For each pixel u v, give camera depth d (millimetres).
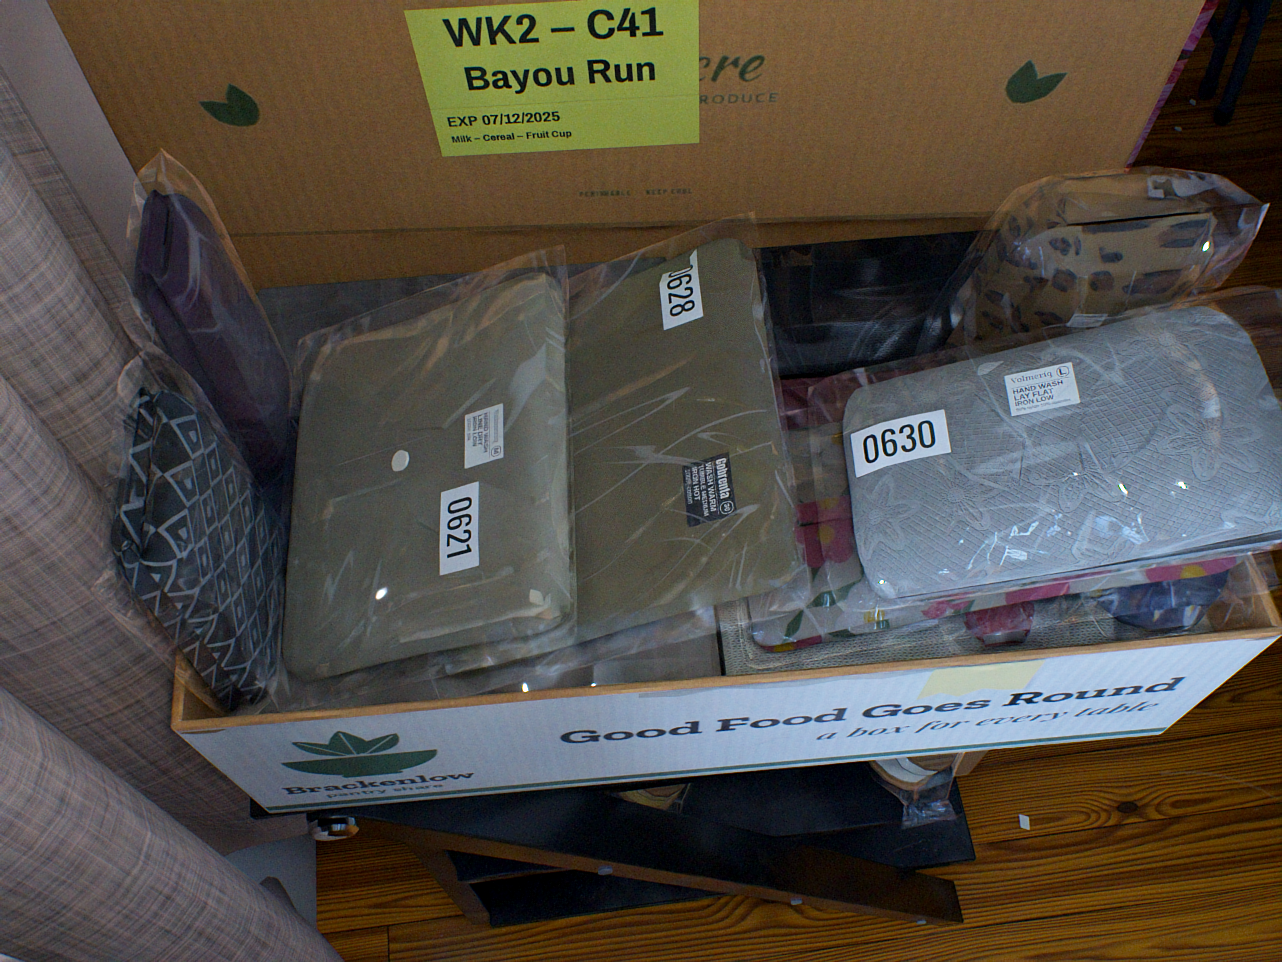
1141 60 542
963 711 583
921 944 1390
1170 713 618
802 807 1139
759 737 592
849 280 661
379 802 637
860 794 1144
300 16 509
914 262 666
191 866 545
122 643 549
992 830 1448
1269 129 1952
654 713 545
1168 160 1925
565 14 510
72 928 479
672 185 605
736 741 595
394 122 563
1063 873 1424
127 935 517
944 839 1373
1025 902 1409
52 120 530
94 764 466
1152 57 541
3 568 467
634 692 519
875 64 541
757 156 589
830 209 624
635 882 1357
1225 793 1464
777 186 608
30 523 457
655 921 1406
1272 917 1398
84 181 563
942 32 527
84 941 495
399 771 592
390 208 615
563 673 565
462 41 521
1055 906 1407
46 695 553
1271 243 1846
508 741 566
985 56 539
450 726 538
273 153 579
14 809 401
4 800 394
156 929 535
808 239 687
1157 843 1438
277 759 558
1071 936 1391
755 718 564
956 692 553
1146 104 565
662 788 1077
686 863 936
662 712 545
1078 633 568
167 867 520
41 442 443
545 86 544
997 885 1419
